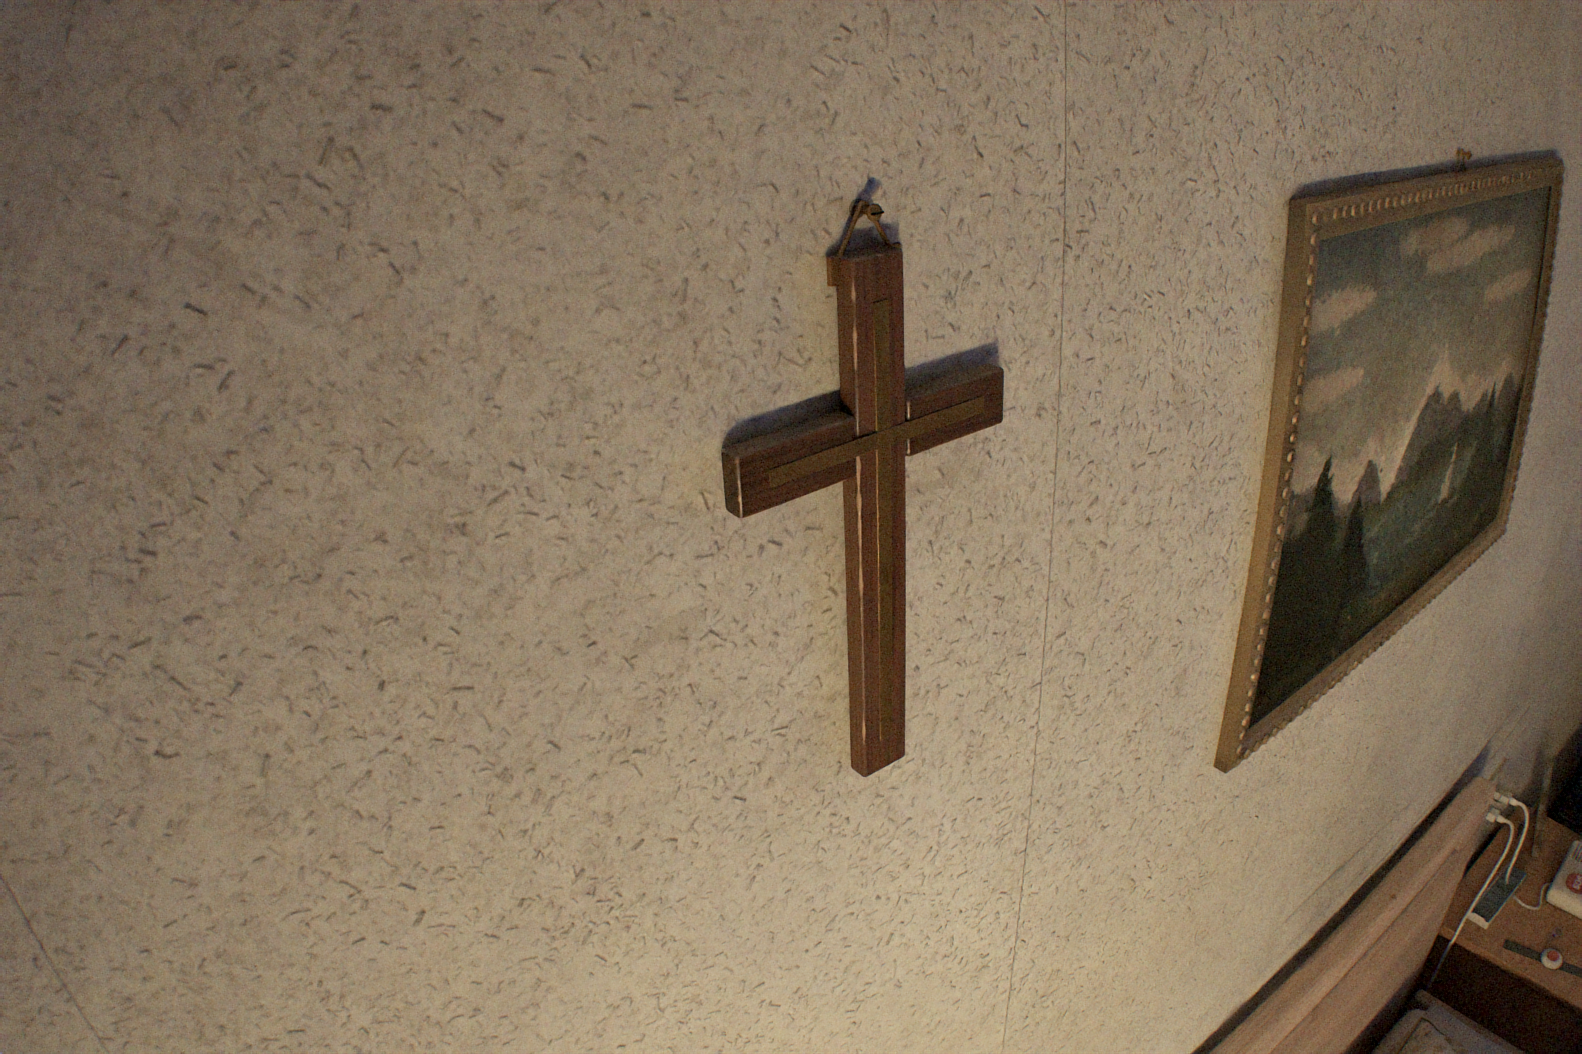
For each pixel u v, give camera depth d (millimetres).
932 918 700
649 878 534
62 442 305
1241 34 584
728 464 466
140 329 311
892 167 471
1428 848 1384
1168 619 745
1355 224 711
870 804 617
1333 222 687
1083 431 615
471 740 445
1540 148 951
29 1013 349
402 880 446
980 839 699
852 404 491
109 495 321
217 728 373
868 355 484
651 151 401
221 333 329
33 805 332
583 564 450
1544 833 1846
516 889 486
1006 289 539
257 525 360
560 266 397
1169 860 896
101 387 308
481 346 390
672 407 449
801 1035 663
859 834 621
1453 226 833
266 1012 423
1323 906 1265
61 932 351
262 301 334
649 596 476
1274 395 729
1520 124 897
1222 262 644
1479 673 1370
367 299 357
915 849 659
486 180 367
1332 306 733
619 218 404
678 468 461
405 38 329
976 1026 798
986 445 570
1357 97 685
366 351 363
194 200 307
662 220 415
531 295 394
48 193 275
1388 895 1321
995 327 544
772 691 539
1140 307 609
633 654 481
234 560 358
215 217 314
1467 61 784
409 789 434
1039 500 612
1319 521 831
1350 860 1264
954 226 505
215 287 322
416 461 390
